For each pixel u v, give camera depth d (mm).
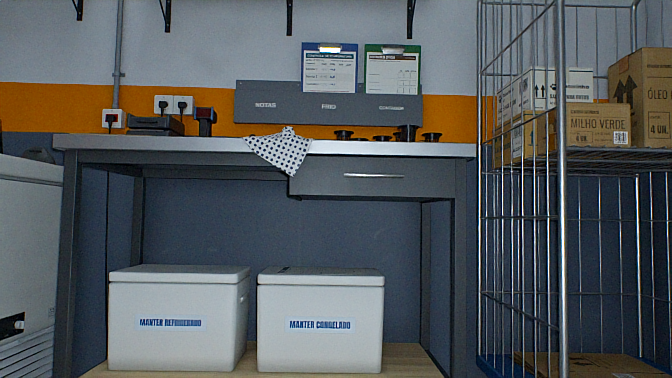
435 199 1641
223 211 1978
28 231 1572
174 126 1807
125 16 2022
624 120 1335
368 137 2012
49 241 1691
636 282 1943
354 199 1804
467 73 2039
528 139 1589
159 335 1510
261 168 1832
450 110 2027
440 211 1998
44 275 1665
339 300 1527
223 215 1977
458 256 1414
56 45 2008
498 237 1943
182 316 1513
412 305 1971
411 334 1963
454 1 2058
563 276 1233
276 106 1985
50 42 2008
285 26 2035
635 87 1380
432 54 2041
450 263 1985
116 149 1386
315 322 1522
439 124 2022
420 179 1408
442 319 1970
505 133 1680
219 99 2008
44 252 1662
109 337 1508
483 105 2032
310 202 1989
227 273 1538
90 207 1967
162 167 1864
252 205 1982
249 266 1781
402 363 1638
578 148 1275
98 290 1946
